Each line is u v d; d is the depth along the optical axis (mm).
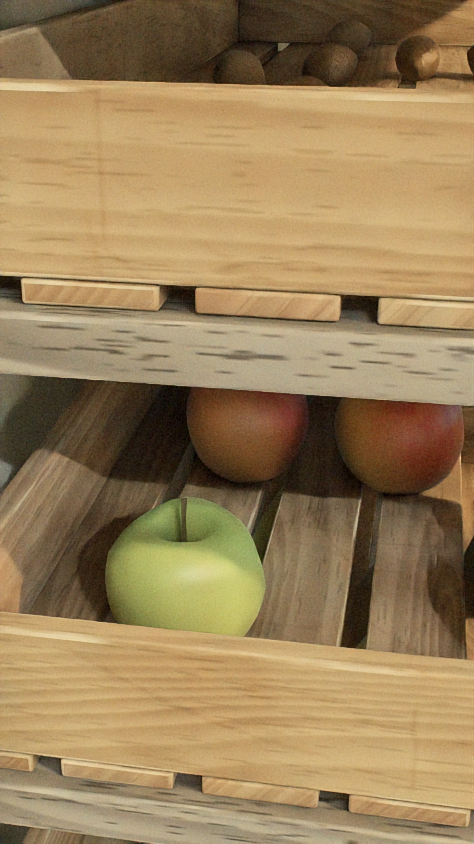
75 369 359
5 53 452
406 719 405
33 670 425
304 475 664
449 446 618
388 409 612
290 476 662
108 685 422
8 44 455
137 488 648
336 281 340
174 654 410
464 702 397
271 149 327
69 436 576
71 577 562
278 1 964
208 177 333
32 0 613
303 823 424
